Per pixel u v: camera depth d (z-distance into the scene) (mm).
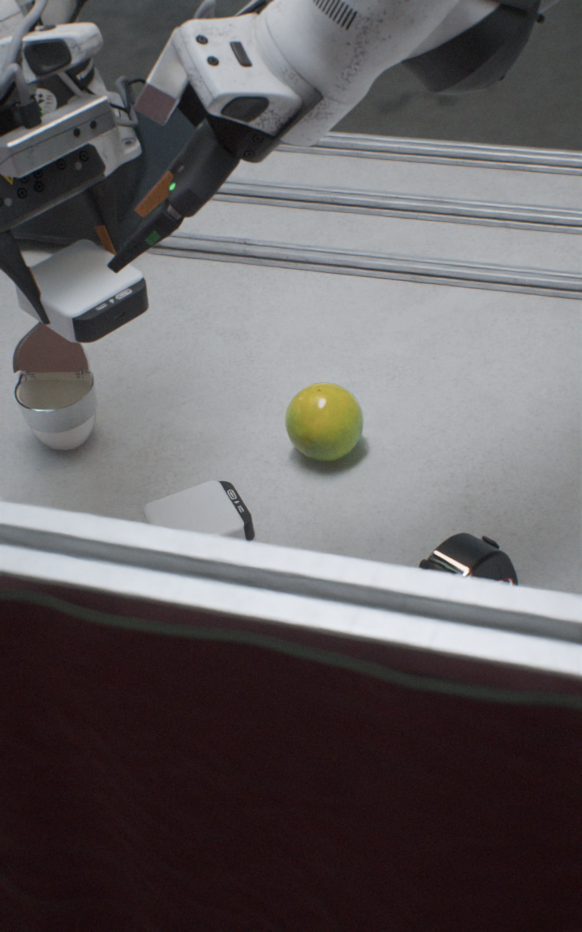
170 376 1728
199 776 716
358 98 1154
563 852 666
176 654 666
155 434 1661
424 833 679
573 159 1903
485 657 624
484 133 3695
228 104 1113
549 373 1658
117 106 1963
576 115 3705
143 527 699
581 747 620
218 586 668
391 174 1964
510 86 3833
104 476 1623
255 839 736
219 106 1111
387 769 663
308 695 656
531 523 1504
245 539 1519
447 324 1737
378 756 661
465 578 655
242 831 735
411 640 634
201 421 1667
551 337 1700
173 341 1772
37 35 1213
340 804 693
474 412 1627
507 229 1851
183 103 1186
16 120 1241
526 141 3650
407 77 3920
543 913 695
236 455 1622
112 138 1979
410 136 3723
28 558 693
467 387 1657
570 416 1606
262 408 1671
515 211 1839
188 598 665
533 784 642
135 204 1932
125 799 746
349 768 675
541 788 643
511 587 648
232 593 664
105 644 676
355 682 639
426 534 1510
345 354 1720
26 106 1199
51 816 778
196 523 1515
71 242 1897
